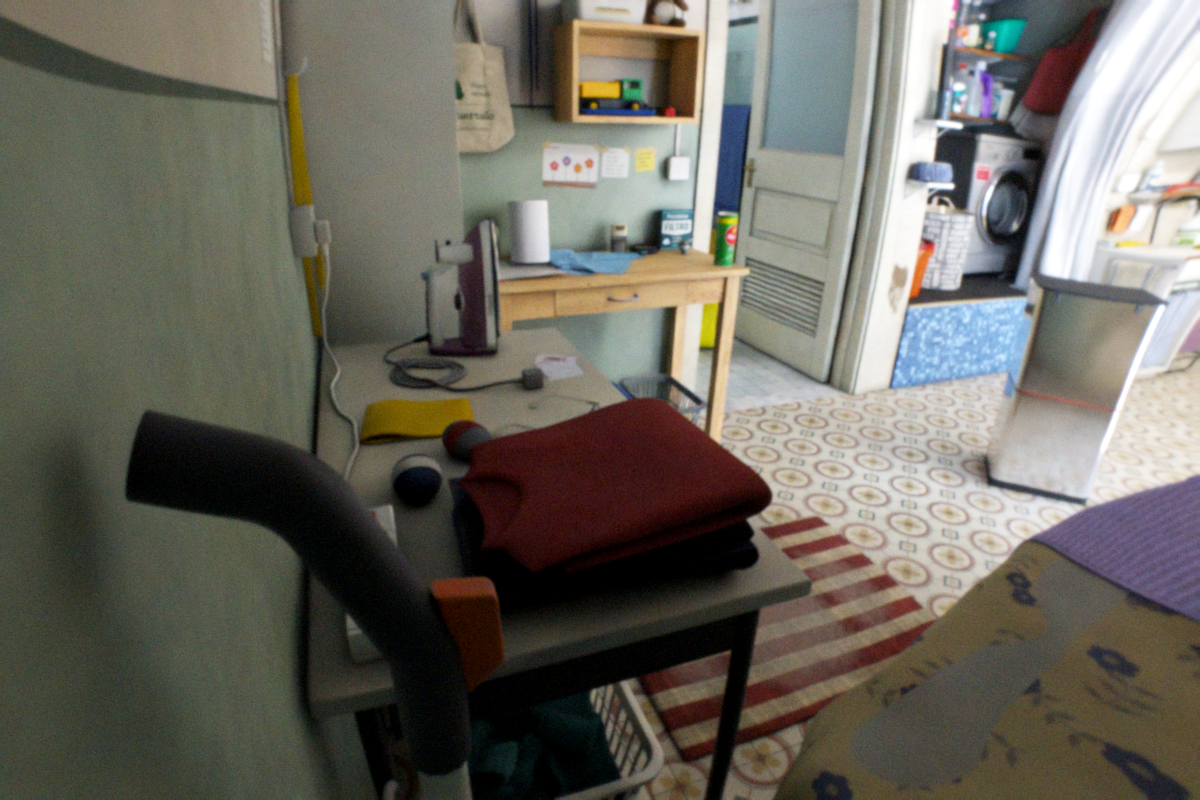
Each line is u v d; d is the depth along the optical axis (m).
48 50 0.222
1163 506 0.700
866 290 3.041
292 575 0.651
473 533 0.721
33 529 0.168
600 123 2.294
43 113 0.208
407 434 1.018
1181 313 3.327
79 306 0.216
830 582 1.914
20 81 0.201
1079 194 3.248
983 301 3.293
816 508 2.288
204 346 0.413
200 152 0.443
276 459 0.217
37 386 0.180
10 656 0.156
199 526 0.346
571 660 0.699
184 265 0.380
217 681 0.324
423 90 1.331
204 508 0.208
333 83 1.268
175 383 0.337
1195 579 0.589
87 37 0.252
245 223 0.634
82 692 0.182
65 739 0.174
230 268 0.532
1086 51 3.288
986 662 0.497
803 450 2.686
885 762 0.418
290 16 1.187
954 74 3.867
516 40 2.092
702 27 2.274
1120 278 3.313
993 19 3.513
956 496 2.365
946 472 2.529
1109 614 0.542
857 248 3.061
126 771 0.202
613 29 1.999
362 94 1.295
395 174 1.378
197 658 0.298
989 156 3.478
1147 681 0.477
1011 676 0.481
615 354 2.691
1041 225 3.382
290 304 0.976
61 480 0.188
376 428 1.024
